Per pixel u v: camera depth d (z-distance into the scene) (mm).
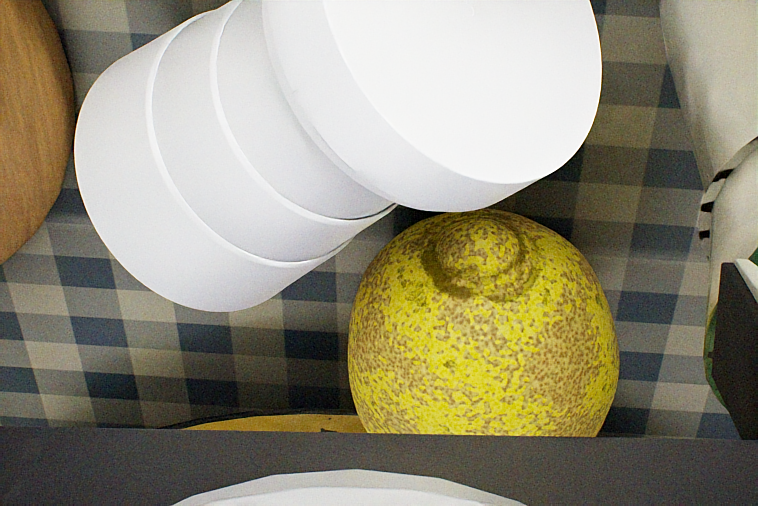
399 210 526
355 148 369
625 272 542
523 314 478
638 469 180
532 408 483
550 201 517
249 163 402
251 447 183
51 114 475
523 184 380
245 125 399
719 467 181
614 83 474
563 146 388
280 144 395
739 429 253
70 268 561
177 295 442
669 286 546
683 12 374
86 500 171
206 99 405
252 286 439
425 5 376
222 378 609
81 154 438
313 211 409
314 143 391
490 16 387
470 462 181
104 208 433
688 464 182
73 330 591
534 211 521
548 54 394
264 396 616
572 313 485
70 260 557
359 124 364
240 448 183
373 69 361
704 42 364
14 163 489
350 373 509
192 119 408
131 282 565
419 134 364
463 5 383
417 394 484
